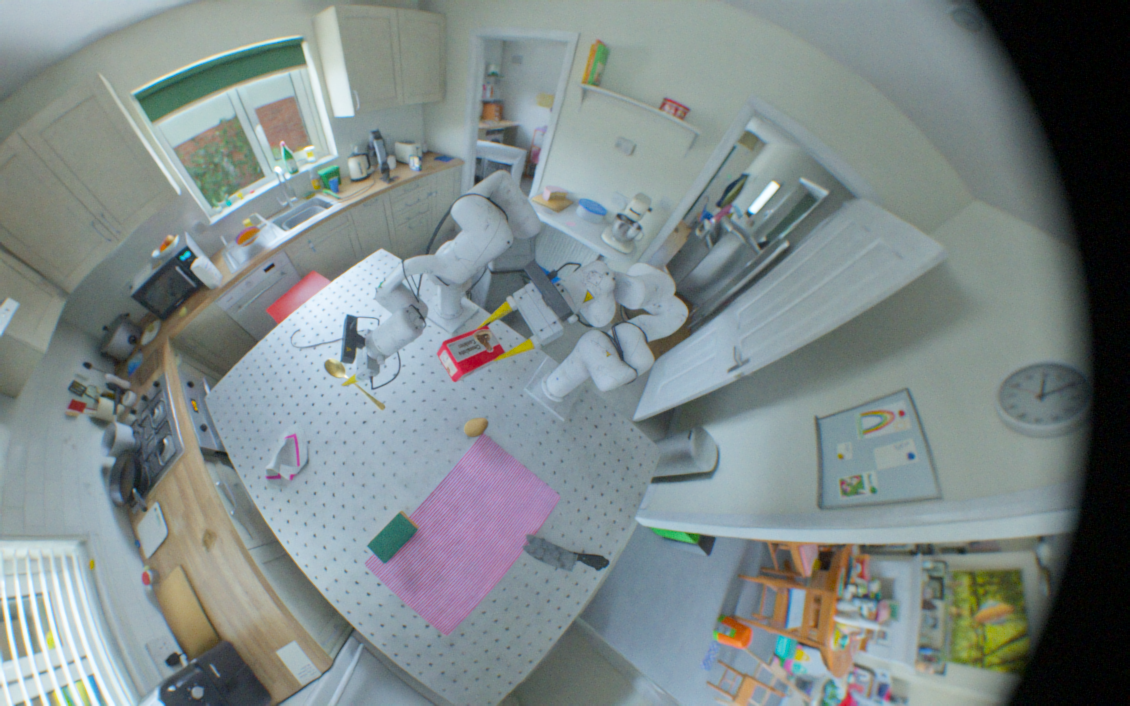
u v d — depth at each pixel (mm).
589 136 1049
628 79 626
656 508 1206
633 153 944
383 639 490
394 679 528
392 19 671
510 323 2064
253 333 1529
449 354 443
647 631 947
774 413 687
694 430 1023
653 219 1151
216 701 210
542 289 371
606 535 612
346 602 538
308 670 412
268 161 1233
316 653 445
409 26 757
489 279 1559
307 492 682
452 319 946
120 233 578
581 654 779
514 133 3282
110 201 457
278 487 676
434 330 943
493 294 1698
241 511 763
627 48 491
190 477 656
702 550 956
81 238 417
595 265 374
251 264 1184
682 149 718
